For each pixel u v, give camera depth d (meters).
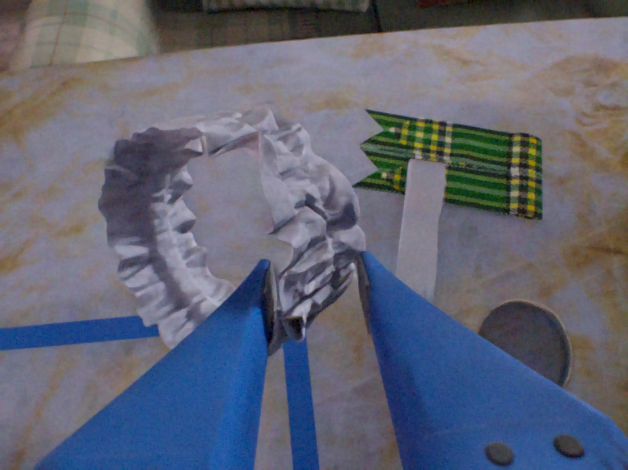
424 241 0.380
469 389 0.083
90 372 0.346
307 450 0.319
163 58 0.491
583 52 0.482
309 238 0.132
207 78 0.476
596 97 0.454
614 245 0.382
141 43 0.865
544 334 0.351
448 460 0.069
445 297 0.366
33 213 0.409
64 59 0.724
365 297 0.134
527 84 0.463
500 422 0.074
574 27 0.500
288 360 0.346
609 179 0.411
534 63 0.476
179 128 0.136
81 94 0.471
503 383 0.083
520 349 0.346
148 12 0.920
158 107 0.460
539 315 0.357
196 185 0.418
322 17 1.019
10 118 0.460
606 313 0.356
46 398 0.337
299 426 0.326
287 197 0.128
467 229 0.392
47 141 0.445
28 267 0.386
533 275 0.372
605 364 0.339
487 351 0.093
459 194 0.405
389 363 0.100
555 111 0.447
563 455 0.067
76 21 0.770
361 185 0.412
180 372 0.094
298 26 1.001
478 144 0.428
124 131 0.448
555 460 0.066
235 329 0.110
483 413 0.076
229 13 1.017
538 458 0.067
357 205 0.154
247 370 0.098
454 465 0.068
